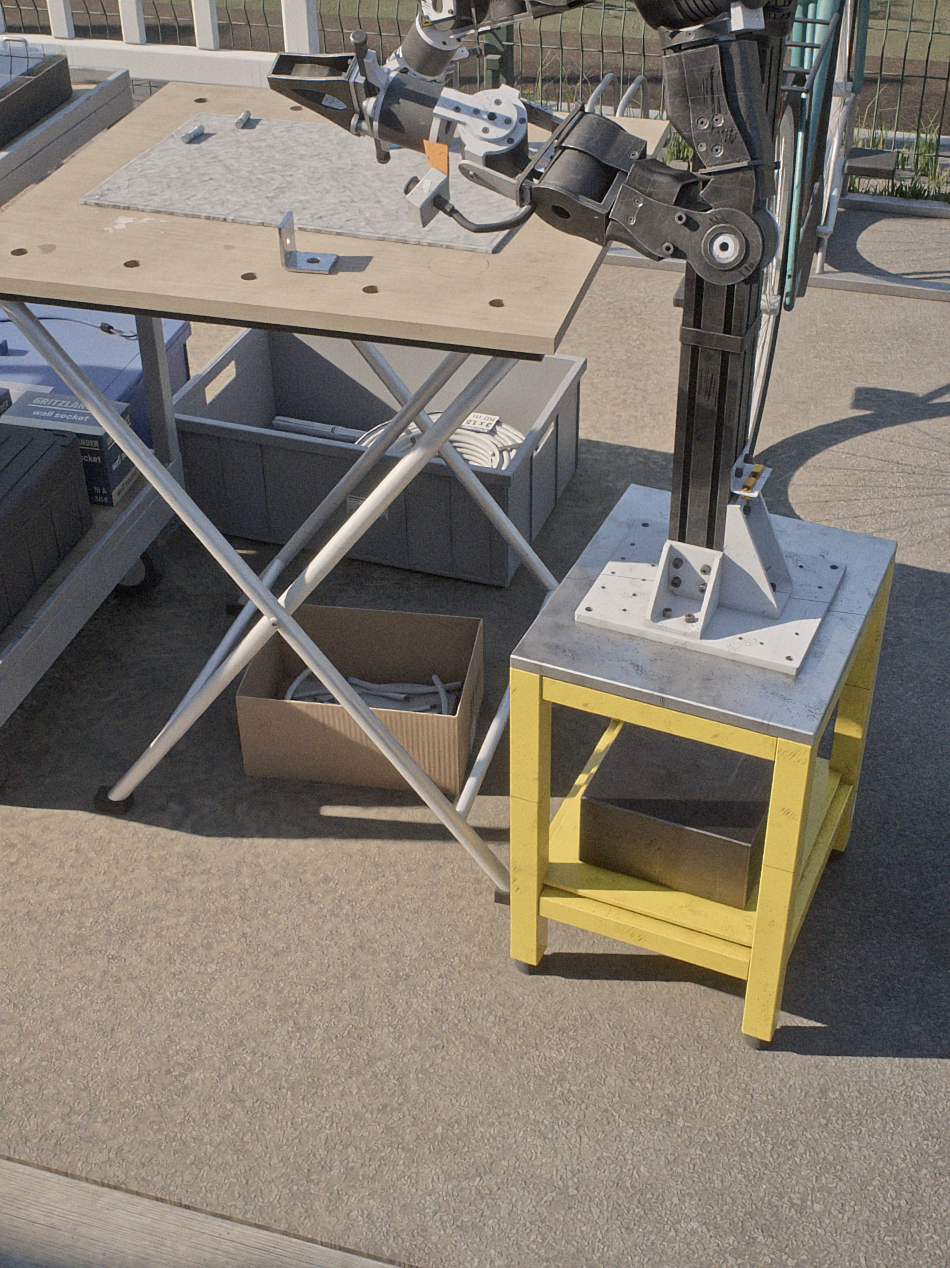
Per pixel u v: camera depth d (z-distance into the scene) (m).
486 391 1.686
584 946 2.014
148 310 1.704
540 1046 1.893
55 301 1.730
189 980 1.982
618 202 1.296
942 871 2.105
